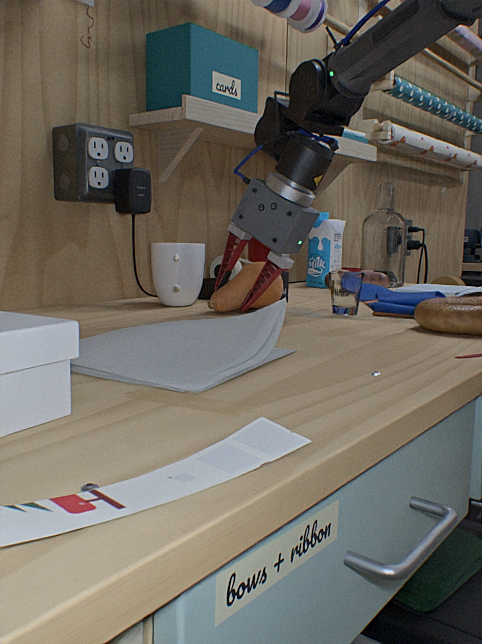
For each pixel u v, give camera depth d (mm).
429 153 1728
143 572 204
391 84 1468
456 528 1131
